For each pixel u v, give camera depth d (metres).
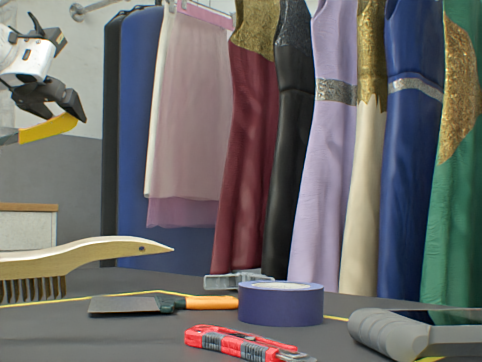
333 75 1.707
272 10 1.974
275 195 1.768
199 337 0.668
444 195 1.418
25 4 2.458
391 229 1.519
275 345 0.621
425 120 1.640
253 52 1.918
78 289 1.164
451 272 1.455
